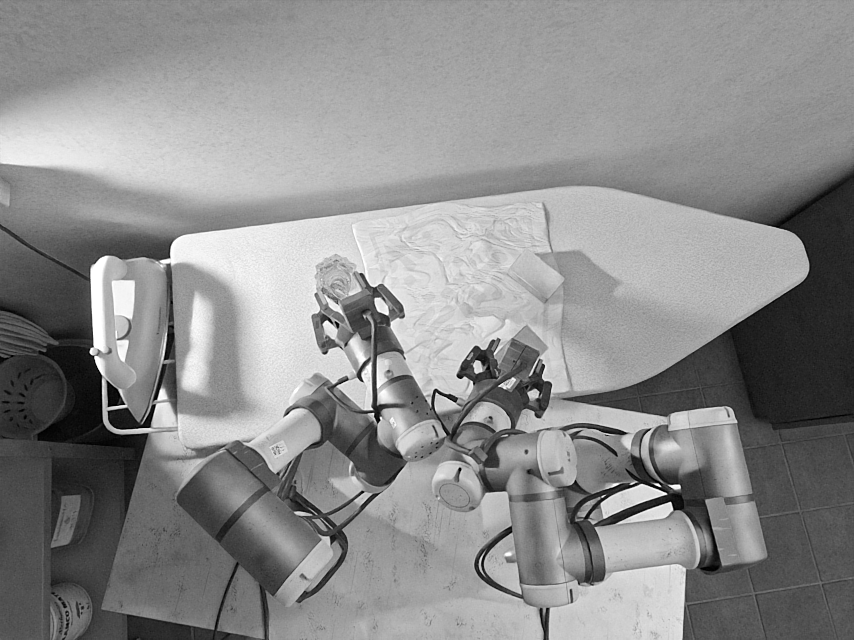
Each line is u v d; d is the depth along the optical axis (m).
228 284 1.061
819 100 1.028
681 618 1.009
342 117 0.878
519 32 0.755
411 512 1.048
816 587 1.761
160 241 1.201
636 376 1.025
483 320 1.046
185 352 1.030
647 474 0.760
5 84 0.716
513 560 0.981
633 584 1.021
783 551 1.785
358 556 1.030
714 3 0.754
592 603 1.014
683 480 0.709
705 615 1.741
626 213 1.098
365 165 1.023
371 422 0.838
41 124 0.797
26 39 0.654
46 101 0.755
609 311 1.052
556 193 1.107
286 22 0.684
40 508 1.363
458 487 0.702
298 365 1.026
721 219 1.096
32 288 1.344
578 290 1.061
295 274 1.066
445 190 1.160
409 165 1.045
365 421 0.832
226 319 1.045
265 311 1.049
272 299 1.054
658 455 0.736
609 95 0.922
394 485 1.059
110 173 0.935
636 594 1.018
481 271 1.068
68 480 1.727
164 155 0.908
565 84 0.877
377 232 1.085
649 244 1.083
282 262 1.071
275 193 1.074
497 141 1.008
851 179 1.363
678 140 1.096
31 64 0.691
